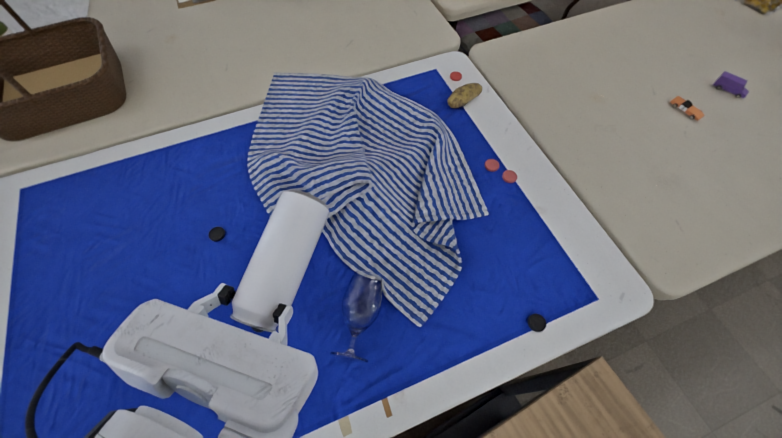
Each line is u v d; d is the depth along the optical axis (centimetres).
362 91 86.1
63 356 35.1
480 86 87.2
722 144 81.8
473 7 109.0
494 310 63.7
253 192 75.8
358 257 67.3
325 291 65.4
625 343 131.5
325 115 83.6
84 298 64.9
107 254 69.1
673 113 86.5
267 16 105.4
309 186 69.6
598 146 81.7
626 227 71.7
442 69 94.2
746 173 77.9
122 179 77.5
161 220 72.6
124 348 34.5
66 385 58.1
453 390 57.7
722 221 72.3
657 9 106.5
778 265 145.9
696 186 76.4
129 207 74.1
